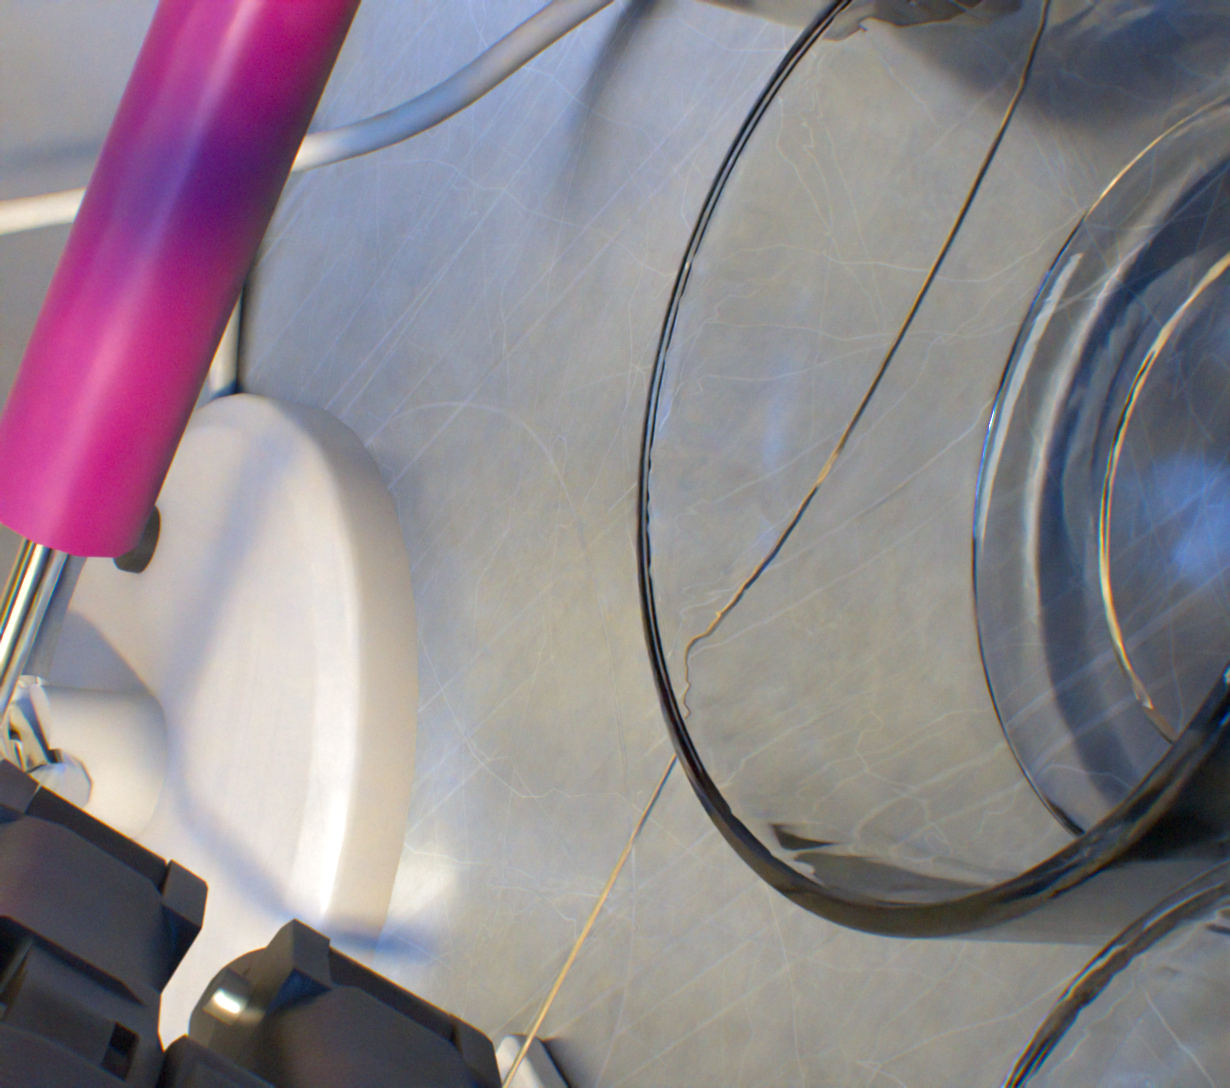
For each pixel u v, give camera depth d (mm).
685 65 464
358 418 551
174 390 309
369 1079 130
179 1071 103
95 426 308
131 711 552
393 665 506
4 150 611
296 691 511
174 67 292
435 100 503
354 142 510
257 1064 140
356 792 496
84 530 314
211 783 532
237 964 171
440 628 504
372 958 504
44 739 541
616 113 482
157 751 550
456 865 483
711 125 453
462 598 499
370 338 553
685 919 418
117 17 602
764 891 401
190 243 299
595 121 488
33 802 147
